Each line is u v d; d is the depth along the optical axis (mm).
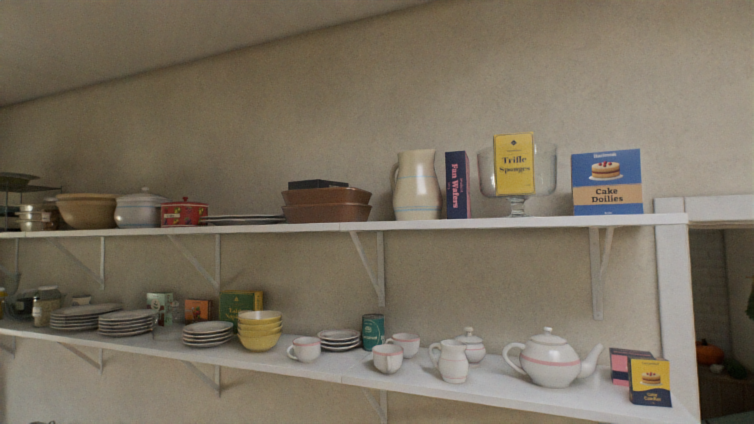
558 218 901
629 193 993
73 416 2042
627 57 1158
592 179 1027
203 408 1712
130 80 1992
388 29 1456
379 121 1453
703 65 1087
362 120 1480
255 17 1479
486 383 1020
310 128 1567
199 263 1613
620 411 852
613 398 918
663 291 1086
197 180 1786
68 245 2123
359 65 1496
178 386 1773
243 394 1633
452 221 994
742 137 1048
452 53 1359
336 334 1403
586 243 1177
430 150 1158
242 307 1557
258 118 1669
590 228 1171
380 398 1399
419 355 1260
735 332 3189
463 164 1079
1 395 2299
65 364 2086
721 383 2871
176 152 1845
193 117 1813
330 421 1474
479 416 1271
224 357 1270
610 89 1171
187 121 1827
